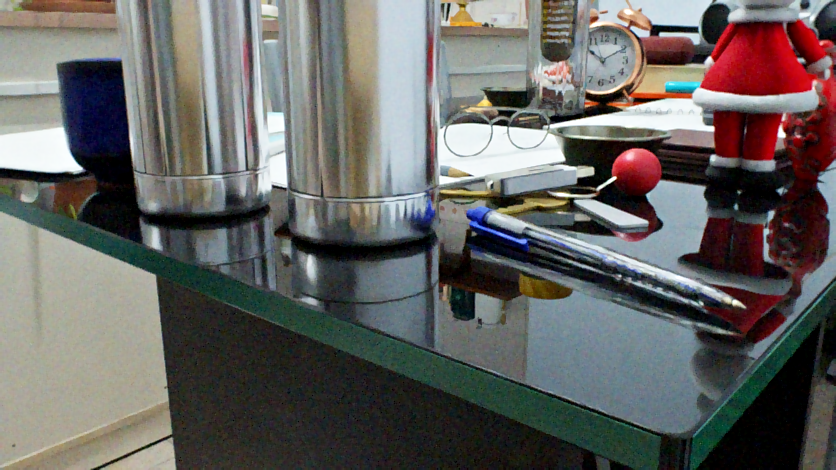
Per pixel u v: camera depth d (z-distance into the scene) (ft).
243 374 2.134
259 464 2.177
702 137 1.756
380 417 1.740
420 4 0.904
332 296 0.897
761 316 0.829
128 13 1.050
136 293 4.600
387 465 1.759
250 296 0.825
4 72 3.795
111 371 4.561
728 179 1.365
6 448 4.142
